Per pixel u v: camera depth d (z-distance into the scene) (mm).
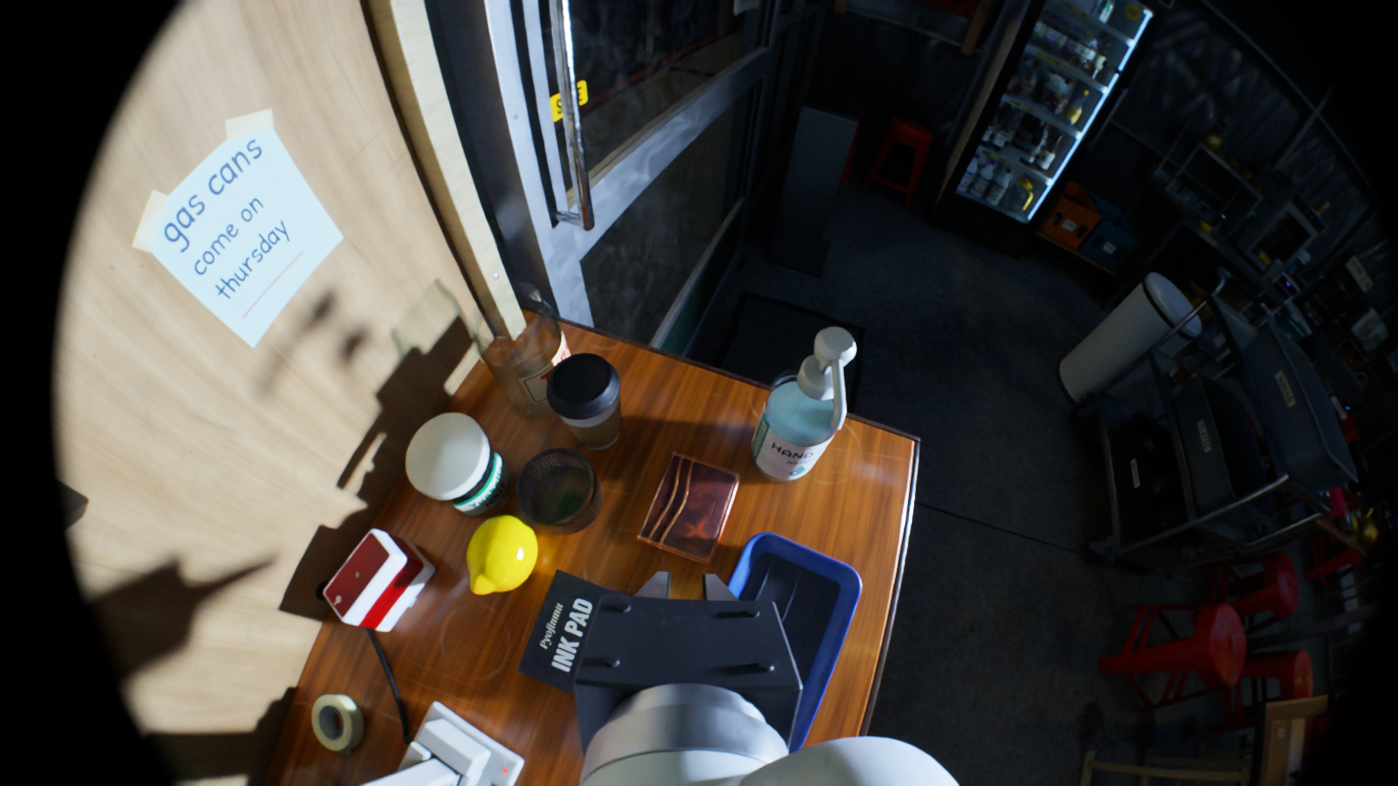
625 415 455
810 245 1826
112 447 87
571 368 356
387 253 290
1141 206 2050
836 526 414
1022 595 1234
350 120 201
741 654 162
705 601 201
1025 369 1804
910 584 1239
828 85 2339
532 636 312
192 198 113
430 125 251
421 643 302
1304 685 553
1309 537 1427
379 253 281
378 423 336
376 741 241
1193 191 1742
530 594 346
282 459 231
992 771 910
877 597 379
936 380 1694
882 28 1922
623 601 193
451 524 367
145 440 112
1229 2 769
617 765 98
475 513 356
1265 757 303
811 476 441
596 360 363
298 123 163
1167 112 1506
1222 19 858
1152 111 1557
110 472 86
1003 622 1181
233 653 175
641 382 479
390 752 239
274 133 150
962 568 1278
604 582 362
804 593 371
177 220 108
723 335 1688
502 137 338
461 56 268
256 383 197
